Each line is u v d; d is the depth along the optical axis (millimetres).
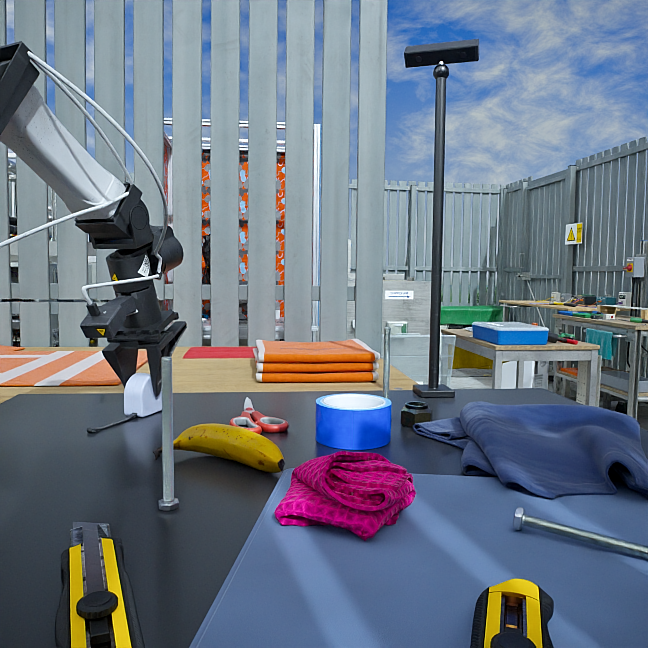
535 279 6397
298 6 1812
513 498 528
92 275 3583
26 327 1788
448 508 504
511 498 528
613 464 562
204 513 496
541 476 561
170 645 317
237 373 1362
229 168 1827
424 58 961
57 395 954
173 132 1796
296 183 1857
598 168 5240
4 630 326
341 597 362
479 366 2602
